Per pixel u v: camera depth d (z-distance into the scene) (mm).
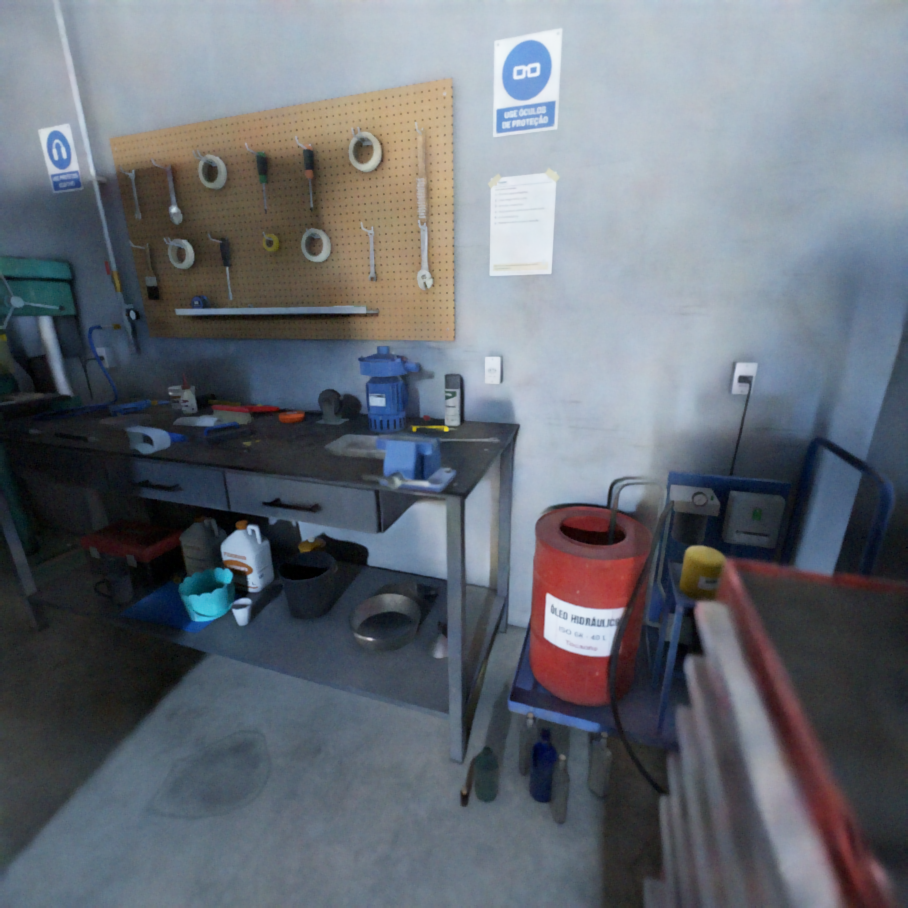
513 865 1115
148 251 1947
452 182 1497
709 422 1485
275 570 2069
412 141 1498
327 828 1199
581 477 1676
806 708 412
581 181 1399
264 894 1063
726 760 496
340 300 1749
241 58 1617
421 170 1494
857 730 390
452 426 1661
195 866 1117
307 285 1775
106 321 2196
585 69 1313
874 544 980
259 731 1479
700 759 596
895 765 359
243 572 1879
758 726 431
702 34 1210
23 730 1486
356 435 1442
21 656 1809
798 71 1172
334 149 1586
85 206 2032
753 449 1467
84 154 1951
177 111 1755
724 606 605
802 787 366
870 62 1125
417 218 1567
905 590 574
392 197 1572
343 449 1305
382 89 1500
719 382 1442
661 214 1359
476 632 1660
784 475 1461
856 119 1164
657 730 1257
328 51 1518
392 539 2036
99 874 1102
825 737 384
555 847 1151
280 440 1504
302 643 1613
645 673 1522
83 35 1786
